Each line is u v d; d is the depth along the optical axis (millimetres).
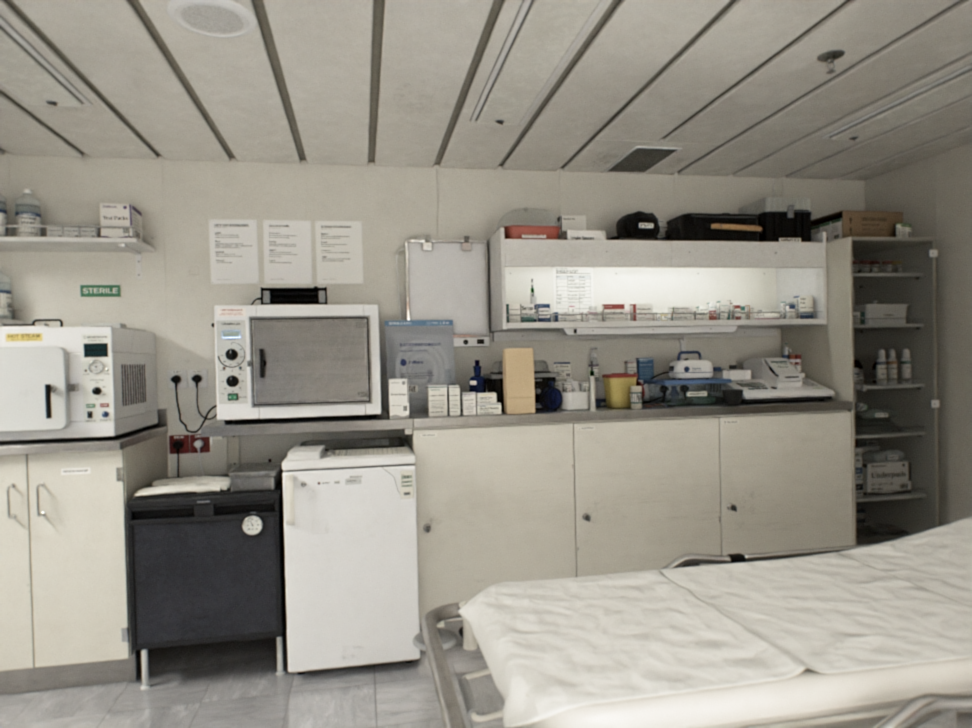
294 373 2652
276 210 3135
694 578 1544
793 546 3059
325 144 2878
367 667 2632
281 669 2588
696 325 3122
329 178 3177
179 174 3055
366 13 1805
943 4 1827
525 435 2822
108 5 1735
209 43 1952
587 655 1166
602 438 2884
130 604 2421
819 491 3080
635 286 3460
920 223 3346
